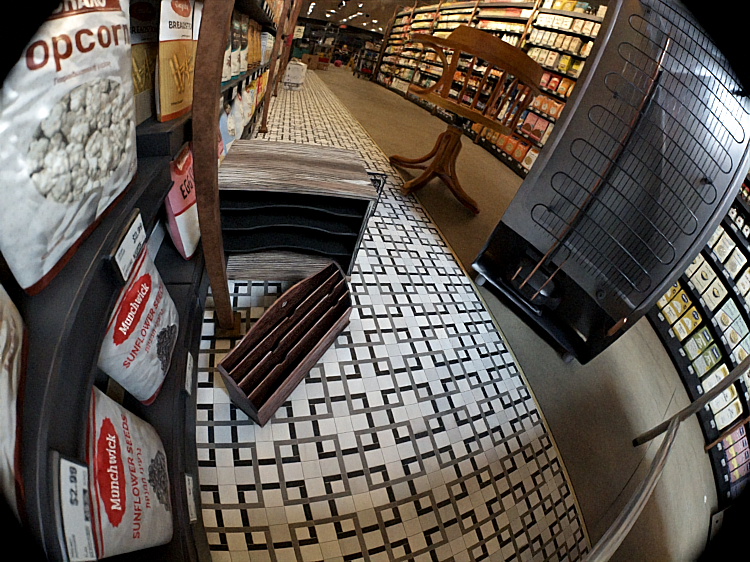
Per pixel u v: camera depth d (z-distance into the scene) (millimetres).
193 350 392
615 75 324
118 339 199
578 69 1487
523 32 1826
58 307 97
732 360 565
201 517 246
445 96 870
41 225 77
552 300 747
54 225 90
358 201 620
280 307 424
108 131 120
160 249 436
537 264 690
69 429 76
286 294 420
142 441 185
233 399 411
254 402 389
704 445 603
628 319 543
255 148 562
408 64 4428
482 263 896
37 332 79
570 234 587
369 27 10609
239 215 554
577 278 626
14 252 62
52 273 102
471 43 678
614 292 556
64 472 52
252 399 374
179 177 348
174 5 147
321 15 9187
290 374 445
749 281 472
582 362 706
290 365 467
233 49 482
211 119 230
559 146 520
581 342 776
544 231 626
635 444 553
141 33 161
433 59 3663
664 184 357
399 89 4888
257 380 399
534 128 2171
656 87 250
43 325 84
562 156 527
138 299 237
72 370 94
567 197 564
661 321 1177
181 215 376
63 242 106
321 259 726
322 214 638
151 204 223
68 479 53
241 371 365
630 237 461
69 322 96
